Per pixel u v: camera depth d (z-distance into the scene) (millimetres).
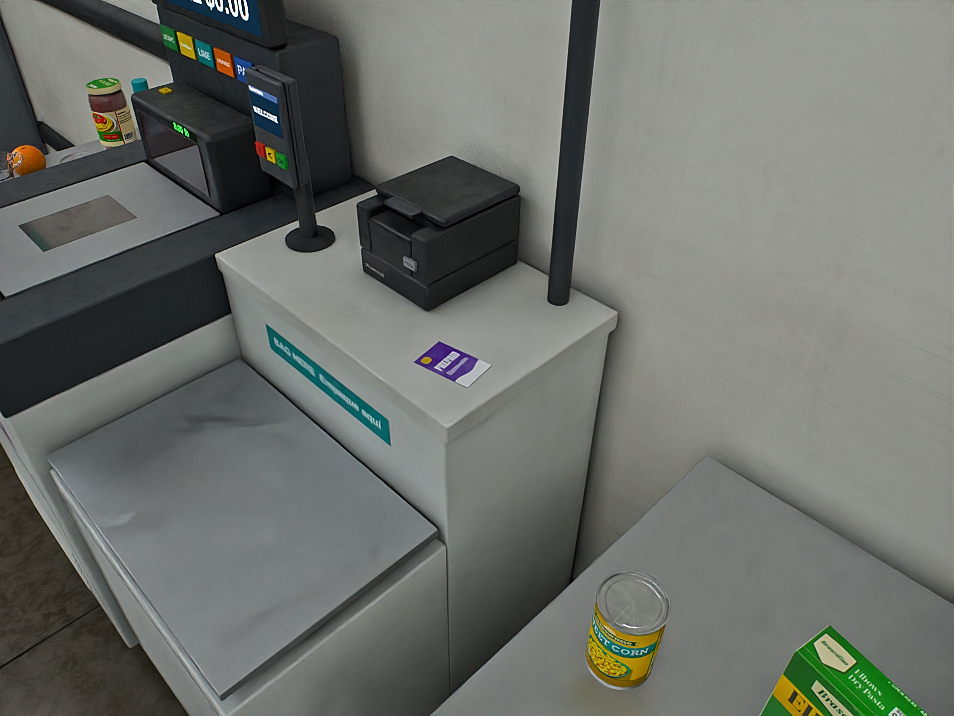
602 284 1088
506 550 1189
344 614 950
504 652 821
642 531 951
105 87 1735
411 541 991
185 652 906
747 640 833
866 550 954
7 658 1518
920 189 716
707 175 882
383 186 1064
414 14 1119
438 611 1115
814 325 867
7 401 1038
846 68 716
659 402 1111
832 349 864
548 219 1109
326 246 1188
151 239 1207
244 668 849
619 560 917
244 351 1286
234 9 1159
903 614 858
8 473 1915
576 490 1284
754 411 988
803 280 852
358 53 1259
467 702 777
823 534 948
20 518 1802
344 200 1316
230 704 856
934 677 797
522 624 1404
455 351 985
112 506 1031
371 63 1246
